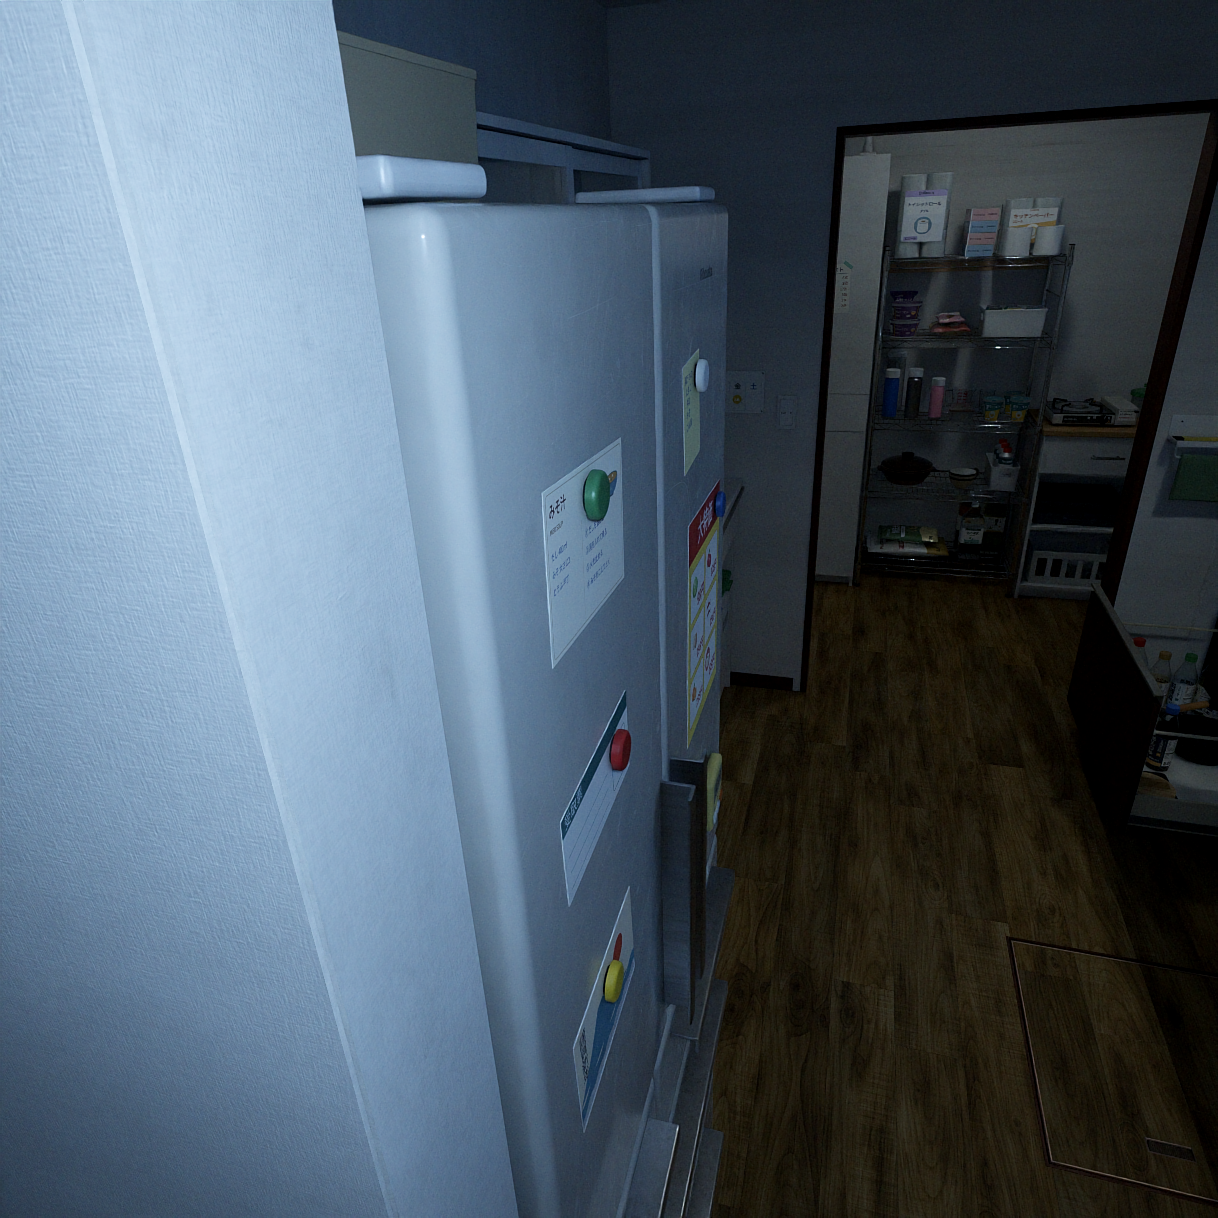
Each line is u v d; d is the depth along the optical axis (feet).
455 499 1.125
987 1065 6.242
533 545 1.361
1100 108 7.673
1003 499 14.261
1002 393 13.565
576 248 1.439
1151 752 8.512
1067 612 12.952
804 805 9.047
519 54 6.586
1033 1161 5.607
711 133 8.677
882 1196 5.450
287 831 0.904
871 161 11.441
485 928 1.478
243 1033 1.105
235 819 0.915
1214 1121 5.796
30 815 1.028
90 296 0.678
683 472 2.502
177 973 1.088
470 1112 1.450
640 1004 2.553
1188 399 8.472
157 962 1.090
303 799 0.911
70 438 0.749
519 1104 1.679
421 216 0.982
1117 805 8.017
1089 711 9.153
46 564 0.828
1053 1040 6.405
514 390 1.233
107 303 0.676
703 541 2.932
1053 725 10.208
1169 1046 6.318
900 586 14.100
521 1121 1.703
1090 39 7.502
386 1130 1.159
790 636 10.881
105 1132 1.364
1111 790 8.223
